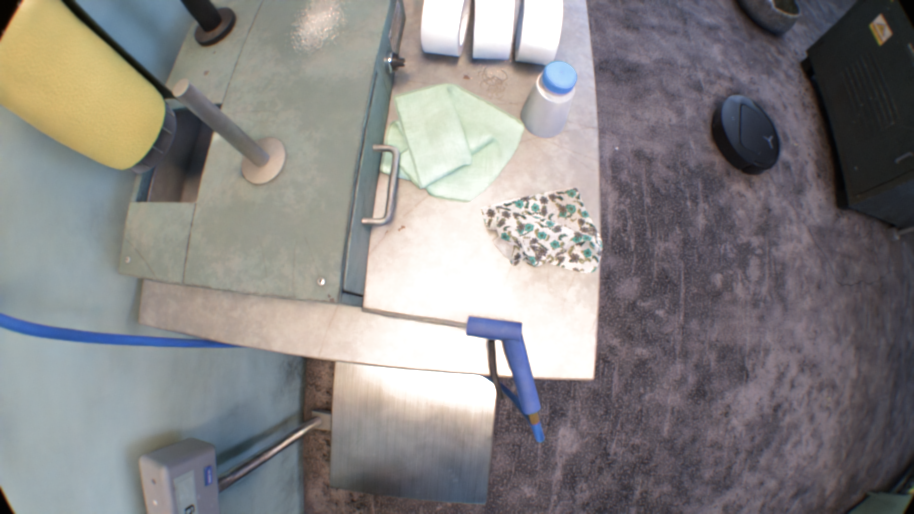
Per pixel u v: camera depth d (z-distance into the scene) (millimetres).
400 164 483
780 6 1459
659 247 1311
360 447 1134
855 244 1314
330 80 406
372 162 446
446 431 1144
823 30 1553
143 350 491
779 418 1200
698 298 1282
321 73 408
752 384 1227
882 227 1330
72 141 224
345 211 382
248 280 371
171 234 379
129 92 258
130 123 273
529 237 451
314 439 1212
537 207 480
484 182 484
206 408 668
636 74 1422
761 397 1217
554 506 1173
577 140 499
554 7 415
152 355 513
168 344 386
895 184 879
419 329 463
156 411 510
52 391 281
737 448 1188
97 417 364
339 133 395
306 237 378
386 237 480
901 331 1232
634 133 1379
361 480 1117
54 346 298
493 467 1199
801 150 1385
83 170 342
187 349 616
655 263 1302
